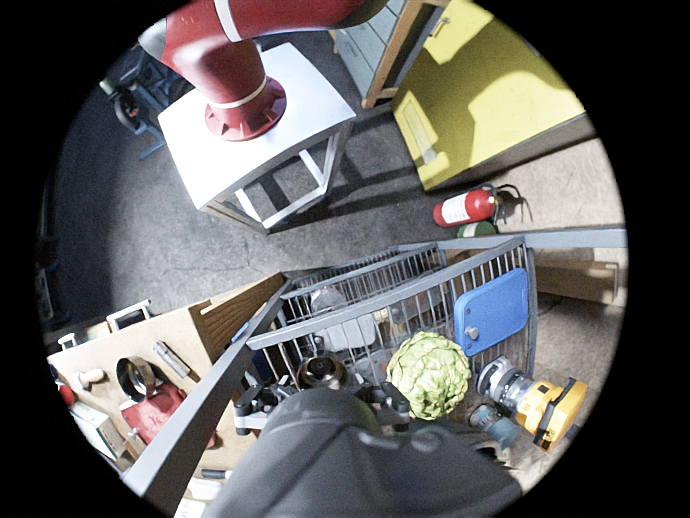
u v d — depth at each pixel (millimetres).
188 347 238
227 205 502
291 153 440
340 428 64
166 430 102
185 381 239
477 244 488
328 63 1072
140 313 1048
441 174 900
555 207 649
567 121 242
